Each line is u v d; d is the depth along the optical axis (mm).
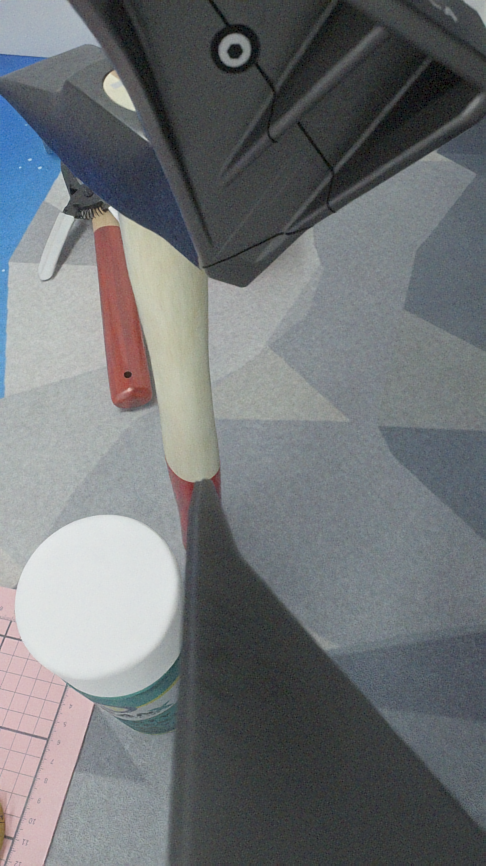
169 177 122
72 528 231
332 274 563
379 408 482
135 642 208
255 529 428
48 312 543
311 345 517
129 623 211
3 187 640
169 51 101
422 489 443
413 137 108
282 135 111
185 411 258
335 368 504
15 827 334
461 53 89
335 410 481
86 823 337
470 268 564
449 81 102
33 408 488
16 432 476
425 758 351
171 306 202
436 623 391
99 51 187
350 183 122
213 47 101
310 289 553
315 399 487
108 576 220
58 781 346
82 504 441
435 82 105
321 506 437
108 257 544
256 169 125
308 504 438
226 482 449
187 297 201
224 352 515
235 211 135
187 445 281
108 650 206
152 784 346
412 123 109
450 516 431
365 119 117
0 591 405
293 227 139
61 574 221
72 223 574
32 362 513
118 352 486
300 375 500
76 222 608
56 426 478
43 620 212
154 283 195
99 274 539
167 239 163
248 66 105
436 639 386
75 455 463
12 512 439
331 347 516
